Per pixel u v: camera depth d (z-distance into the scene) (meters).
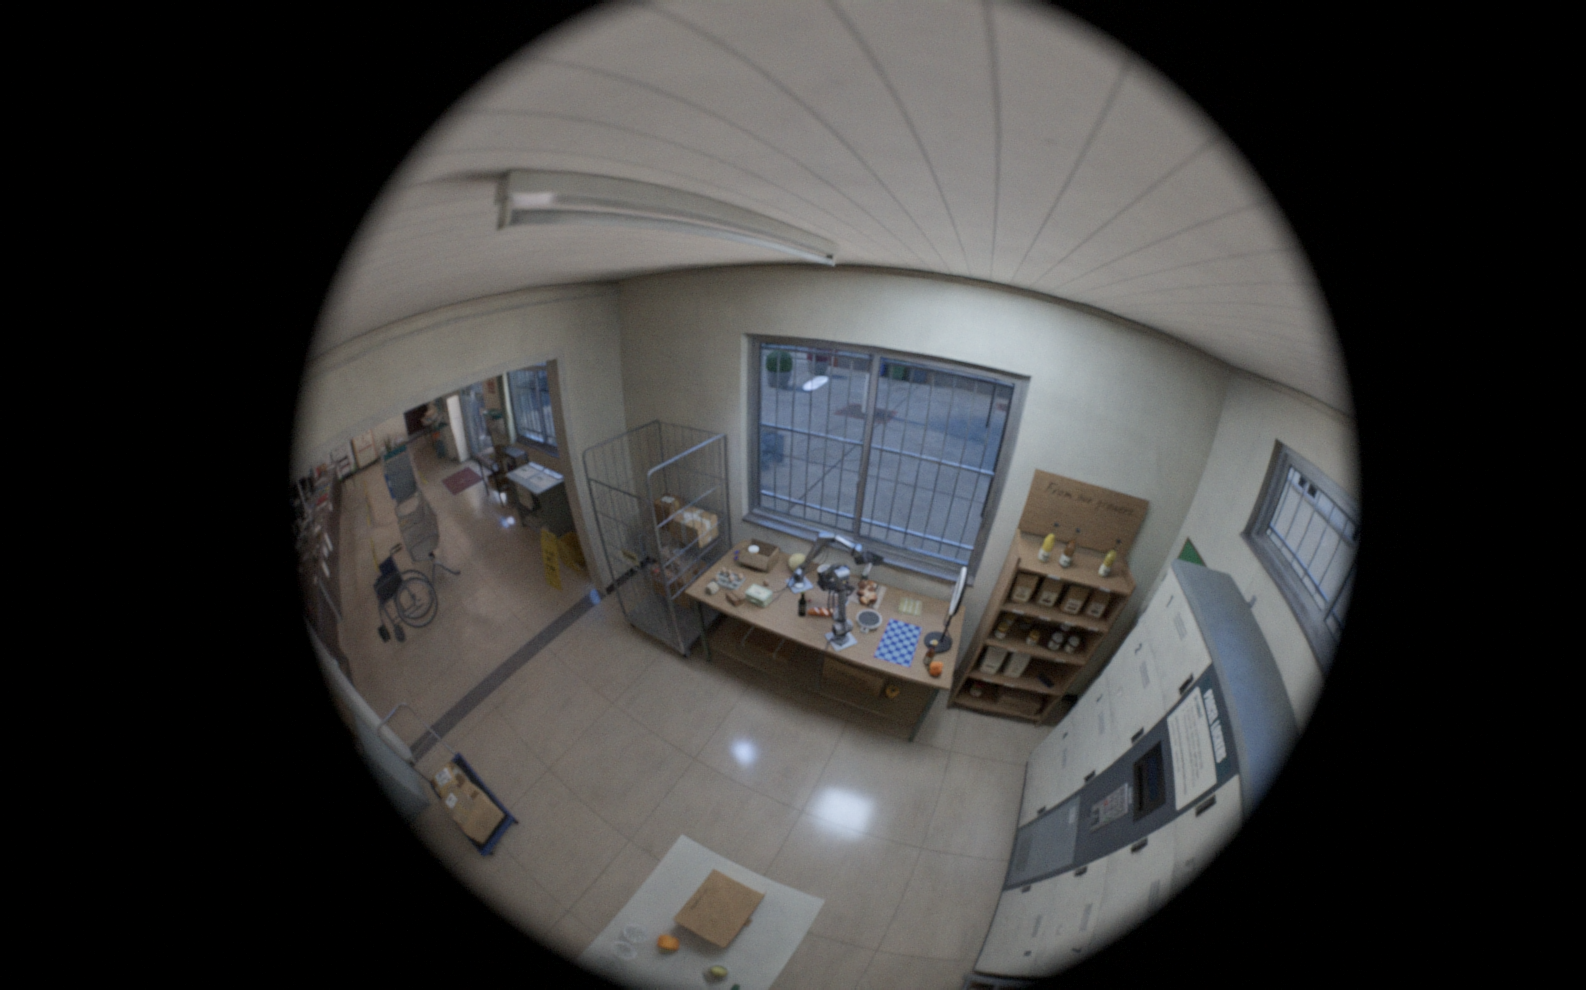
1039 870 0.994
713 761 2.086
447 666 2.014
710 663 2.857
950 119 0.256
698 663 2.839
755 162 0.444
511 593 3.072
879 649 2.181
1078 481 1.891
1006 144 0.280
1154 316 1.050
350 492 3.800
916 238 0.984
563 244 0.841
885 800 1.913
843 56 0.164
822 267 2.008
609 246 1.048
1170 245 0.352
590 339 2.543
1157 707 0.943
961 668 2.603
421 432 7.004
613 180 0.418
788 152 0.406
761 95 0.236
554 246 0.833
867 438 2.449
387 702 1.280
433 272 0.550
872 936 1.010
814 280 2.066
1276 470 0.851
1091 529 1.953
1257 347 0.562
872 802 1.901
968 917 1.052
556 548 3.166
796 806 1.857
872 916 1.146
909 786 2.004
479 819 0.885
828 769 2.124
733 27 0.115
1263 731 0.359
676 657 2.857
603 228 0.763
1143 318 1.218
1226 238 0.206
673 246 1.254
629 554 2.475
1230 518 1.177
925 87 0.201
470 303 1.464
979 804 1.823
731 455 2.827
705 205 0.633
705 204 0.632
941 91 0.202
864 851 1.576
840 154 0.408
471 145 0.139
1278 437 0.799
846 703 2.634
